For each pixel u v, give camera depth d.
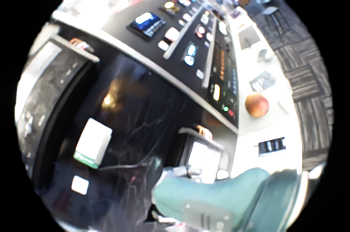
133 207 0.231
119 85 0.284
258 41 0.707
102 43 0.267
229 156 0.501
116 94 0.275
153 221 0.245
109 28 0.284
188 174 0.153
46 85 0.131
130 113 0.289
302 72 0.860
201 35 0.563
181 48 0.461
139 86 0.317
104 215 0.182
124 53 0.306
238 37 0.992
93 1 0.243
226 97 0.575
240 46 0.901
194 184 0.085
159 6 0.460
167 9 0.462
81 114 0.215
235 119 0.589
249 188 0.052
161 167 0.305
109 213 0.191
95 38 0.254
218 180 0.085
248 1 2.836
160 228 0.248
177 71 0.414
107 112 0.255
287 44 1.140
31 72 0.101
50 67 0.136
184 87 0.399
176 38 0.437
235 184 0.061
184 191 0.080
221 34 0.849
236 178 0.066
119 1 0.319
